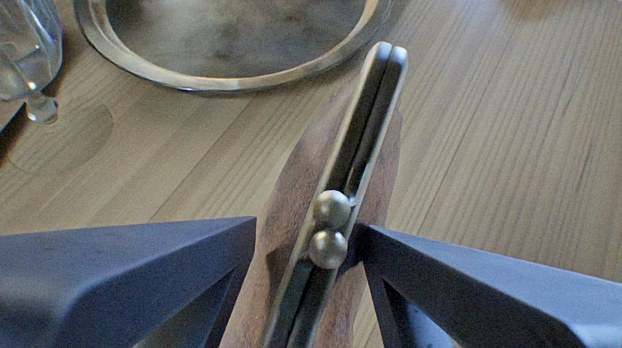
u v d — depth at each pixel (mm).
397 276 84
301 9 385
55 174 295
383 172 112
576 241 269
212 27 372
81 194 287
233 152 306
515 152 306
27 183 292
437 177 295
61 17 385
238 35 367
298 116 324
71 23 380
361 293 126
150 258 50
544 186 291
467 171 297
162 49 357
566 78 345
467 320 56
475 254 73
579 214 279
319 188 93
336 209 77
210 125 319
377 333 239
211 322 82
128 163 300
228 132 315
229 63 348
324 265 76
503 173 296
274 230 112
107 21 376
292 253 91
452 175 295
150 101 331
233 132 315
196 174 296
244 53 355
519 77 346
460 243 268
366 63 101
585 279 57
